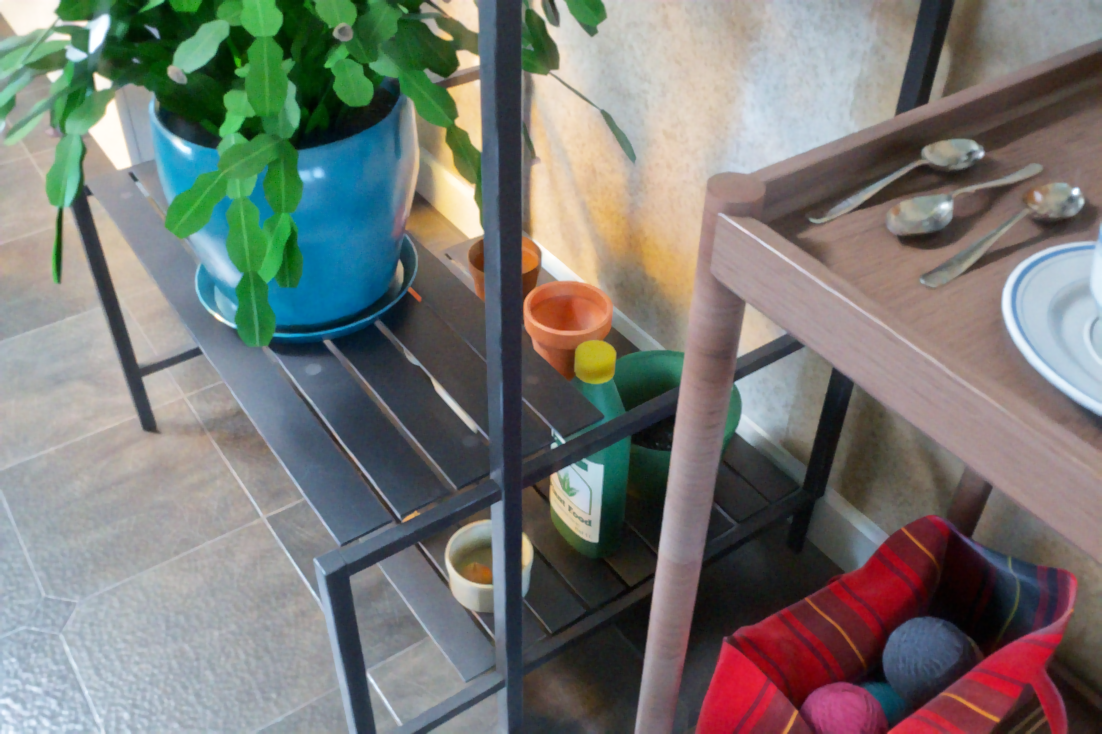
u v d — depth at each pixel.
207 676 1.156
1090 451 0.409
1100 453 0.408
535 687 1.157
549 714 1.132
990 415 0.434
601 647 1.197
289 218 0.714
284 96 0.676
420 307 1.038
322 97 0.859
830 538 1.283
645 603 1.138
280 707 1.130
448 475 0.872
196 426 1.447
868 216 0.571
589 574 1.143
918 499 1.148
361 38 0.730
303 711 1.128
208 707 1.128
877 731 0.862
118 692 1.138
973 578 1.020
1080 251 0.523
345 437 0.902
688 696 1.152
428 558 1.287
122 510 1.331
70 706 1.123
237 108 0.695
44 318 1.615
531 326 1.307
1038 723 0.989
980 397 0.434
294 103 0.727
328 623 0.849
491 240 0.716
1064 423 0.452
